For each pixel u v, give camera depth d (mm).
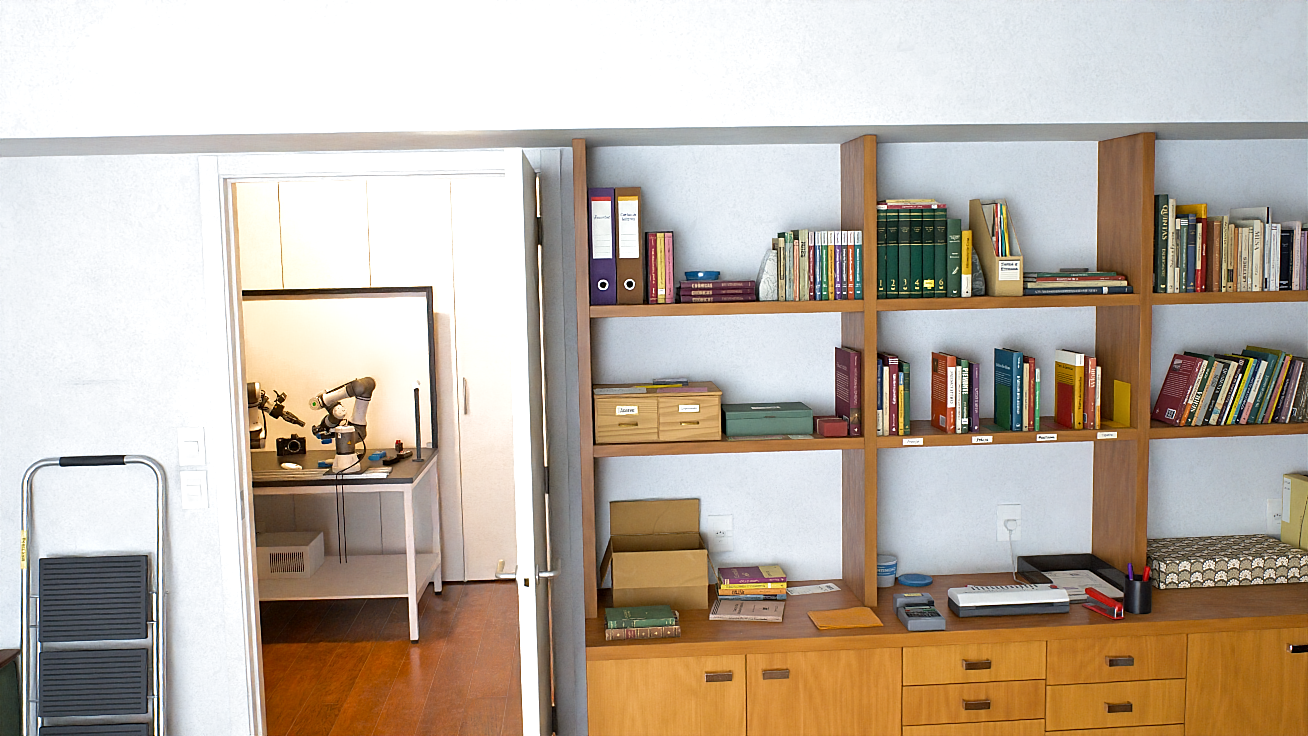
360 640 5598
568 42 3118
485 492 6504
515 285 2773
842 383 3672
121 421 3701
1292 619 3428
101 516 3725
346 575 5891
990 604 3470
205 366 3703
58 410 3684
